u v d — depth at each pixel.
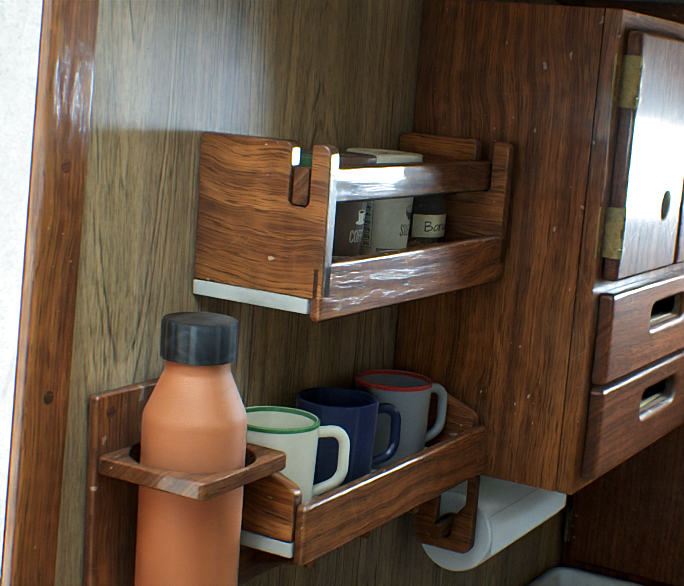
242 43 1.114
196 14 1.055
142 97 1.013
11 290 0.935
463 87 1.366
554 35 1.314
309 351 1.285
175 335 0.998
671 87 1.394
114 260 1.014
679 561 1.919
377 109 1.329
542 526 1.932
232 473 1.000
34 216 0.921
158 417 1.002
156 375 1.081
